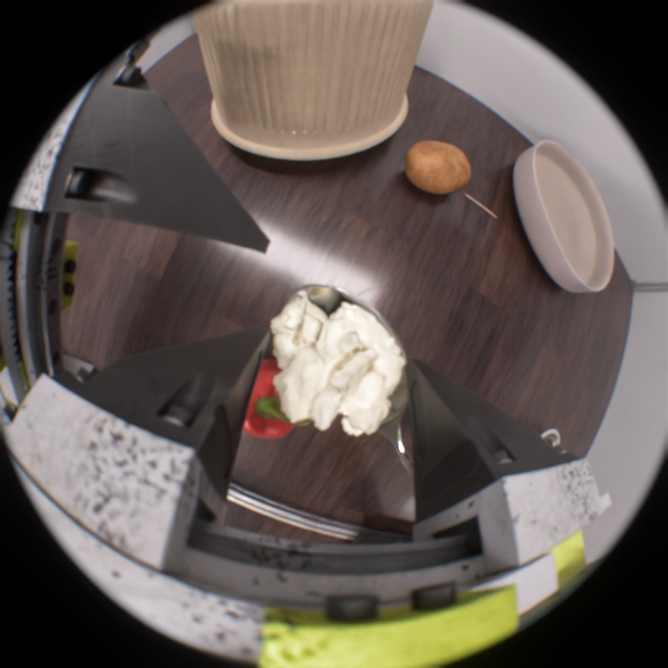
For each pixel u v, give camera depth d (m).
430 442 0.069
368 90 0.167
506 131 0.316
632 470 0.219
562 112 0.196
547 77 0.149
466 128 0.309
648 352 0.295
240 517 0.317
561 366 0.353
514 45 0.128
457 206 0.315
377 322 0.098
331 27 0.085
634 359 0.344
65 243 0.052
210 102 0.268
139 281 0.282
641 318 0.342
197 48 0.242
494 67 0.204
